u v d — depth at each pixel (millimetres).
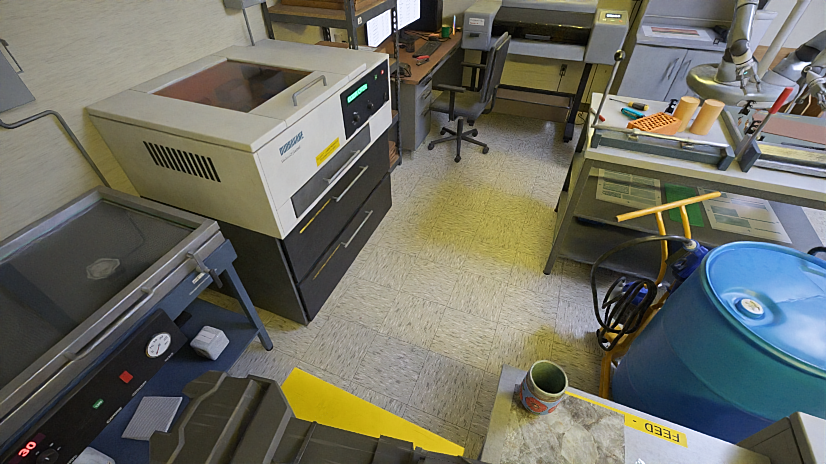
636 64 3055
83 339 1033
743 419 1130
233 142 1256
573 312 2123
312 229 1766
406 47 3258
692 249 1279
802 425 701
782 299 1077
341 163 1815
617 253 2188
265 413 375
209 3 1862
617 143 1705
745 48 1738
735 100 2097
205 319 1863
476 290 2247
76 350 1023
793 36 3012
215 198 1522
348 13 1983
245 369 1893
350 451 352
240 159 1293
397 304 2179
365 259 2447
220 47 1983
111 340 1116
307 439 357
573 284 2273
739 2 1775
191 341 1772
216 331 1693
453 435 1653
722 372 1107
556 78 3892
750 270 1161
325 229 1883
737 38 1764
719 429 1206
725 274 1157
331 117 1639
